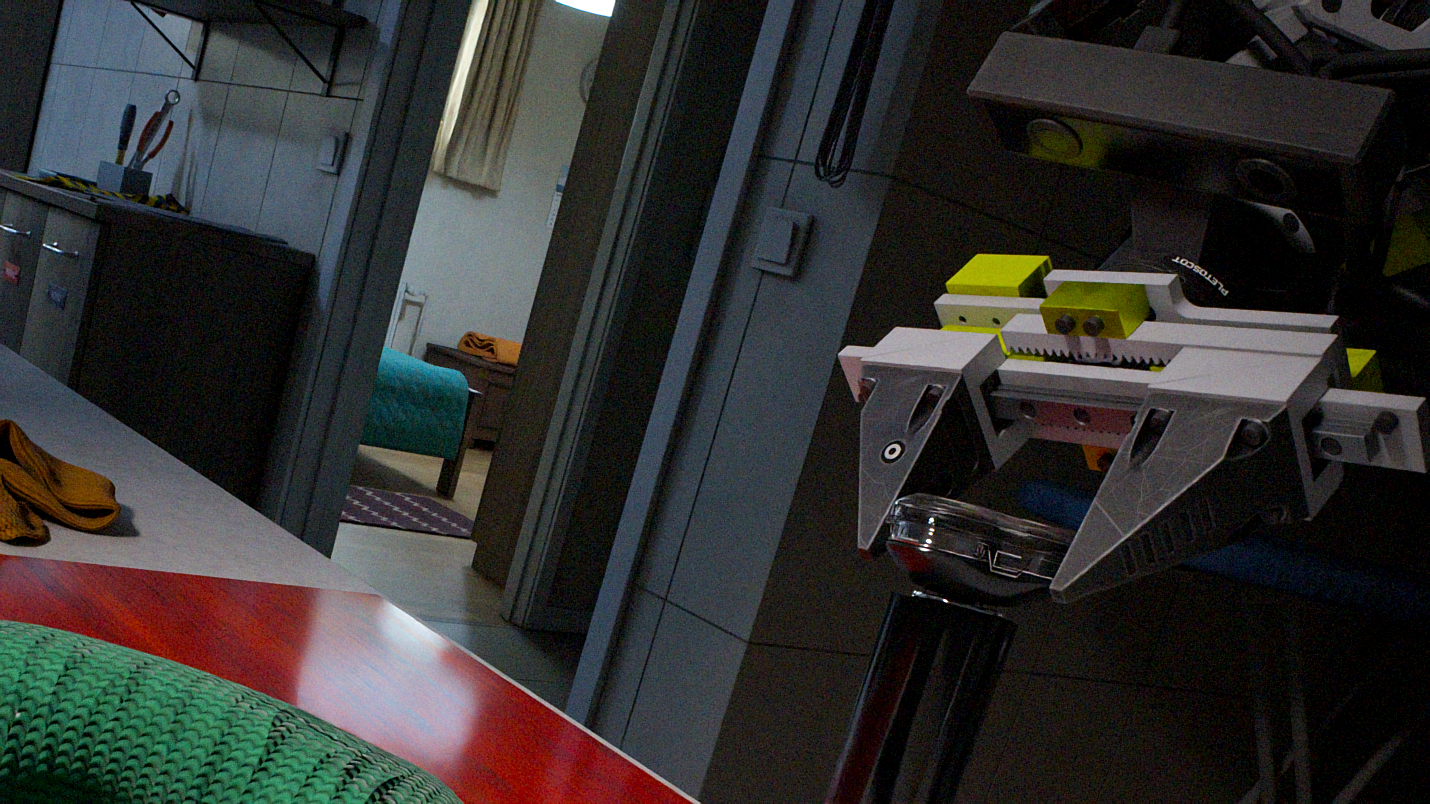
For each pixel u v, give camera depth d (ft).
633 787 2.094
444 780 1.927
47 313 9.830
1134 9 1.564
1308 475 1.352
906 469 1.582
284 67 10.559
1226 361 1.389
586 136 15.772
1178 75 1.419
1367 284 1.573
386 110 9.444
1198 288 1.503
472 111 26.063
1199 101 1.395
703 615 6.858
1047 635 7.721
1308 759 7.252
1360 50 1.726
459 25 9.487
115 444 3.580
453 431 20.618
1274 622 8.866
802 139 6.551
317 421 9.960
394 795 0.683
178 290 9.585
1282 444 1.327
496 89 26.262
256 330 9.949
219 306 9.762
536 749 2.146
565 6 26.707
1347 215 1.358
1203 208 1.480
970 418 1.613
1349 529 8.976
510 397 16.545
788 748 6.997
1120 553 1.368
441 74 9.544
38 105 14.818
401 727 2.085
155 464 3.468
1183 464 1.354
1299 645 6.825
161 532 2.847
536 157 27.486
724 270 6.881
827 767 7.185
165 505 3.080
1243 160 1.376
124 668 0.695
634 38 15.244
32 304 10.084
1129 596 7.984
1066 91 1.484
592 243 15.577
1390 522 9.221
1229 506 1.354
